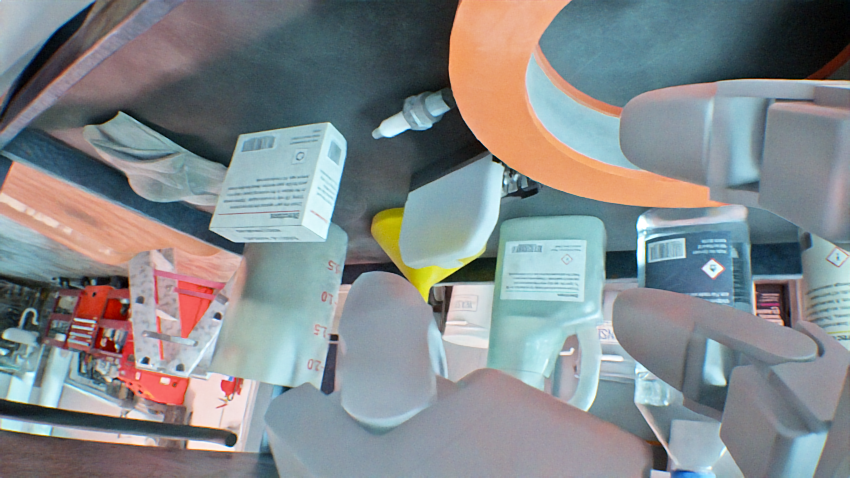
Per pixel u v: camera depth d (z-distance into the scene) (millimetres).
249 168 387
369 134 378
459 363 2615
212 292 4104
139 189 453
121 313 4339
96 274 4632
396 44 278
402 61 291
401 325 67
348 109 349
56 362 5970
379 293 82
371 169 435
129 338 3824
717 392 122
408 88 316
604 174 288
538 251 462
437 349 76
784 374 91
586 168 284
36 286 6827
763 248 456
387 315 70
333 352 5863
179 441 3576
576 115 291
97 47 256
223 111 375
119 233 950
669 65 259
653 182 287
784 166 78
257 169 382
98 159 500
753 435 91
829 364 92
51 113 410
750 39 229
